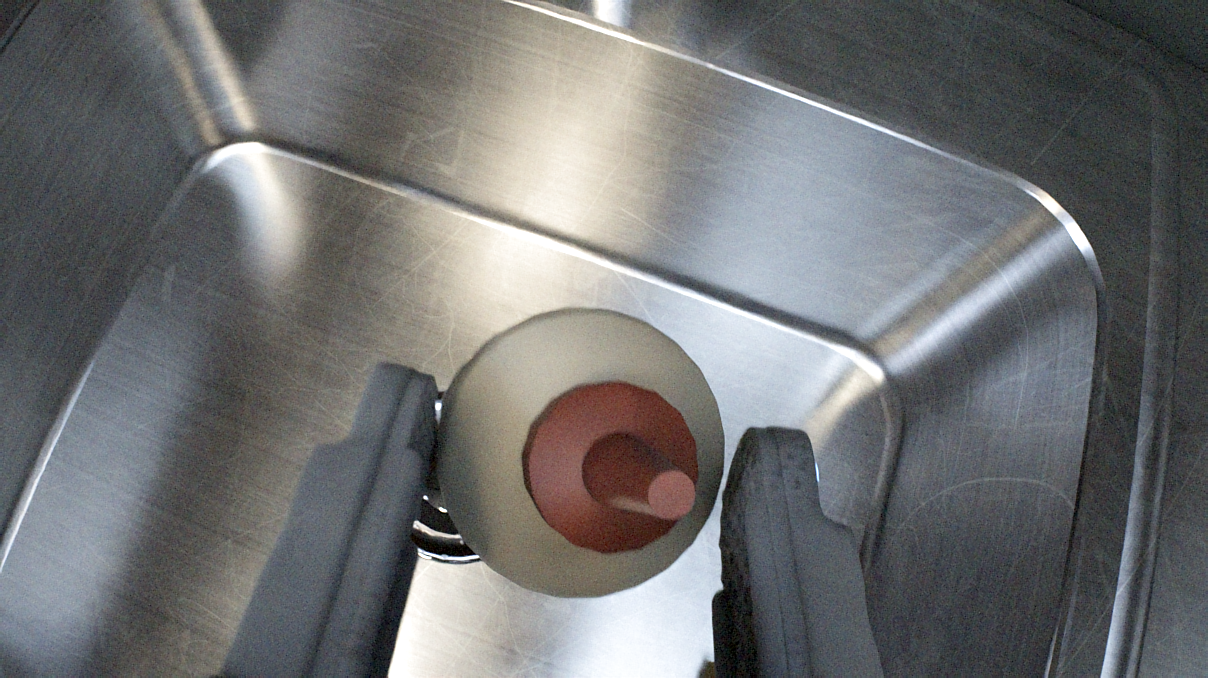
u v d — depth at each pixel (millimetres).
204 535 415
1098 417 299
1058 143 342
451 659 408
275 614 105
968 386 408
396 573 140
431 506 432
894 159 348
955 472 390
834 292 449
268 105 463
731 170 390
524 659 412
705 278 479
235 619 403
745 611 137
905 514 425
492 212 489
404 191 492
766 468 145
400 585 140
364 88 422
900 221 381
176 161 468
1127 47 372
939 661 337
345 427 443
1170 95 360
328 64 413
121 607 397
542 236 490
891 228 388
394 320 466
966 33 357
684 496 107
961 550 357
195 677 390
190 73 432
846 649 116
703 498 167
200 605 403
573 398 140
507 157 438
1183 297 325
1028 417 344
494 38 362
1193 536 289
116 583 401
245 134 489
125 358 442
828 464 462
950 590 353
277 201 484
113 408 432
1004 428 361
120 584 401
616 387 141
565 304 479
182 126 457
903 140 337
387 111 434
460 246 485
